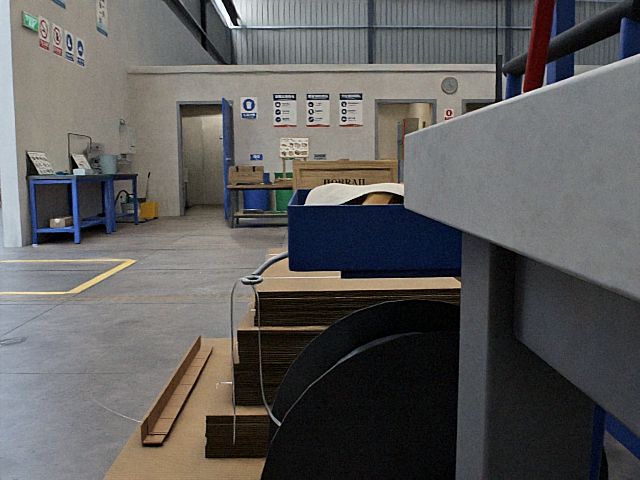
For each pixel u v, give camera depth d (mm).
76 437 1821
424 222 525
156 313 3438
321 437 685
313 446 686
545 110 125
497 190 159
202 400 1728
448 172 214
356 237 526
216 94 10586
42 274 4769
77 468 1626
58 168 7549
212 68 10503
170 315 3389
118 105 10017
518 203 143
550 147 123
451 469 693
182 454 1394
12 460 1666
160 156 10694
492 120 162
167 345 2804
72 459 1678
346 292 1430
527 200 137
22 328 3109
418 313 846
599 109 102
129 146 10113
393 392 680
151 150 10678
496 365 251
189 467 1331
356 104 10646
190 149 12908
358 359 675
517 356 251
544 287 214
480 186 174
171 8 14728
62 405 2075
